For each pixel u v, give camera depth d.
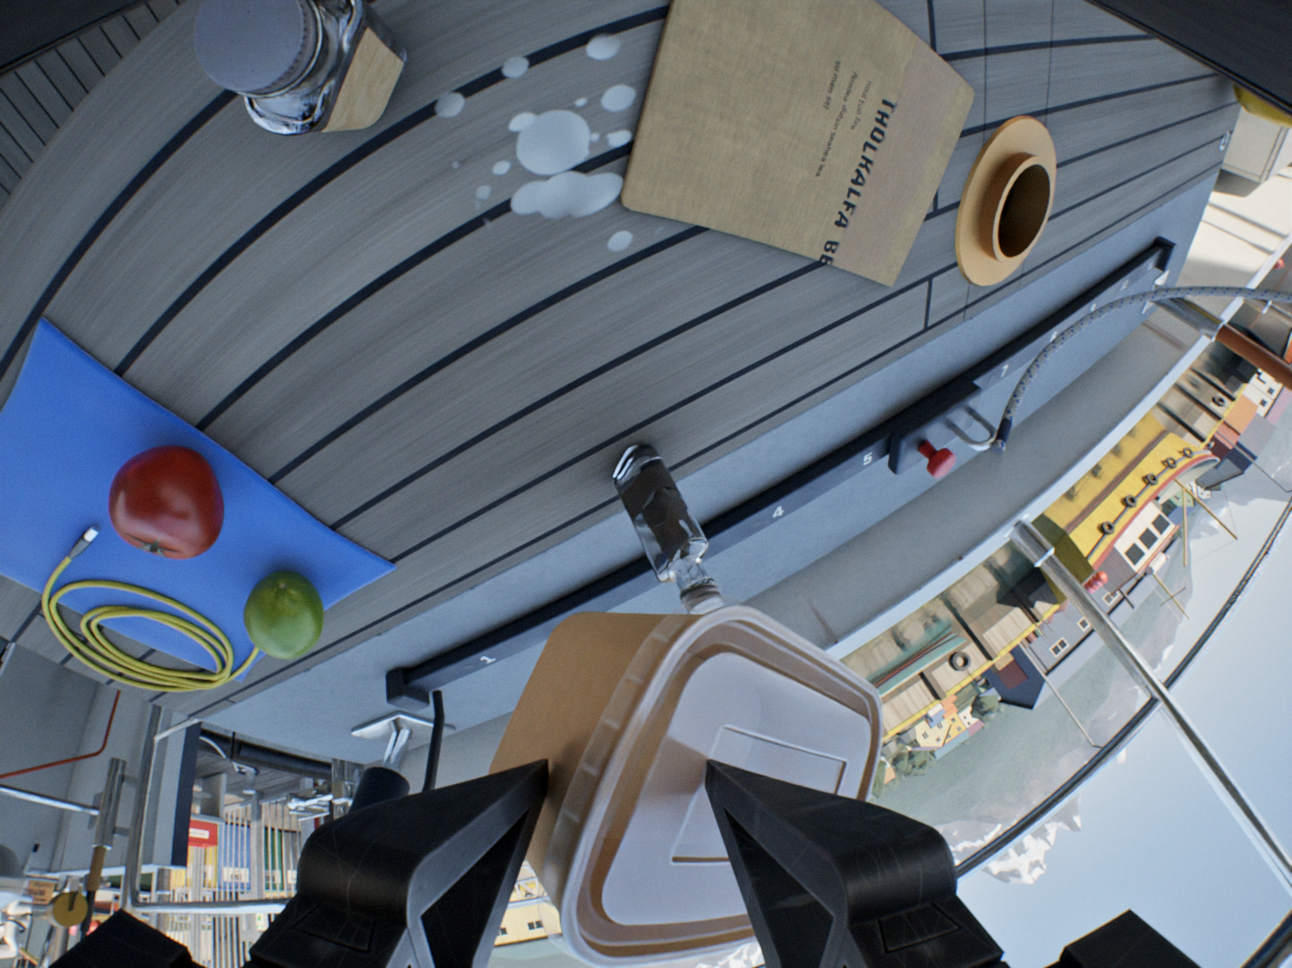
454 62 0.130
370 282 0.176
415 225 0.168
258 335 0.167
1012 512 0.516
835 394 0.340
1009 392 0.459
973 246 0.276
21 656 0.814
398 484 0.253
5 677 0.723
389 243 0.168
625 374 0.260
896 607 0.512
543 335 0.226
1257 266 0.504
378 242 0.166
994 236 0.259
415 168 0.152
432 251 0.178
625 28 0.139
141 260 0.121
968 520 0.538
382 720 0.446
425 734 0.501
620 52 0.146
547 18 0.129
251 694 0.342
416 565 0.303
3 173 0.339
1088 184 0.271
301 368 0.186
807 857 0.055
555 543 0.339
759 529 0.392
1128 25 0.163
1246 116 0.508
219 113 0.105
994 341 0.374
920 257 0.272
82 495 0.161
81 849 0.587
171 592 0.230
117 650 0.239
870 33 0.157
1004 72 0.185
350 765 0.545
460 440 0.249
